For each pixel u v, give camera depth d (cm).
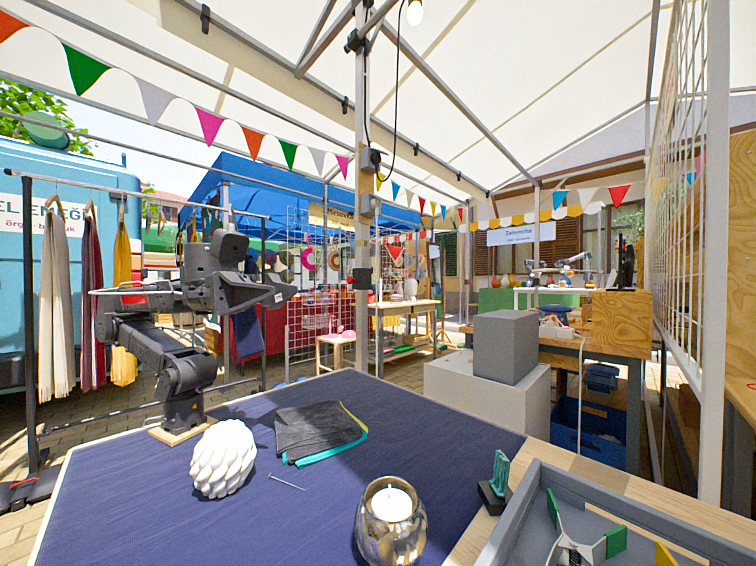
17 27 98.9
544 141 234.8
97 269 133.4
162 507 30.8
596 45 153.8
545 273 552.2
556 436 115.6
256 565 24.6
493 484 32.3
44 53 126.9
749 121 337.7
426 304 306.2
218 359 317.7
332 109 148.0
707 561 24.8
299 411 49.9
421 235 581.8
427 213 407.8
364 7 90.7
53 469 118.7
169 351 47.0
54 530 27.7
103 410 189.5
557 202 255.9
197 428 46.3
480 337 88.7
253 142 163.1
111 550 25.7
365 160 87.5
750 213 60.1
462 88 161.7
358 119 91.8
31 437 121.0
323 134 198.1
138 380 248.0
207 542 26.7
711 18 38.4
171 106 165.1
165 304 42.9
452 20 124.0
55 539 26.7
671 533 24.0
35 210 163.9
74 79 109.7
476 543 26.8
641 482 35.0
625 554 24.1
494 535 22.8
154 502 31.5
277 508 30.9
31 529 97.1
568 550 24.6
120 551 25.6
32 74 134.8
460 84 158.7
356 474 36.5
